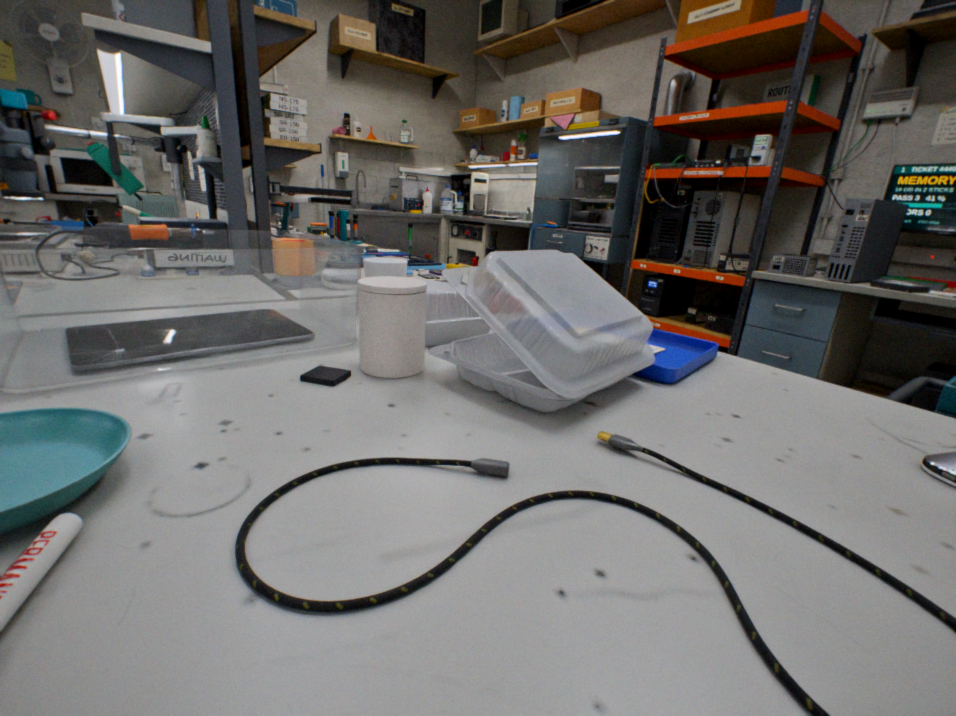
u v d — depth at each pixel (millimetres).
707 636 216
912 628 228
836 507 323
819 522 306
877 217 1840
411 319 495
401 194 4098
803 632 222
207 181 1338
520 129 4239
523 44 3854
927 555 281
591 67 3527
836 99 2358
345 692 181
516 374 480
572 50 3578
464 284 465
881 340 2341
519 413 439
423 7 4154
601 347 423
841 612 235
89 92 3043
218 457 335
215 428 375
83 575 227
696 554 269
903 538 295
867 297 2128
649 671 198
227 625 206
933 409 2026
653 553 267
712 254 2514
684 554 268
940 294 1706
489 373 447
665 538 281
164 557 241
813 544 284
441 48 4357
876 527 304
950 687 199
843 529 300
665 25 3021
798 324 2047
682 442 403
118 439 321
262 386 462
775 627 223
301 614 214
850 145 2337
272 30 1099
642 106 3229
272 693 179
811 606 237
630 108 3306
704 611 230
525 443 384
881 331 2336
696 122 2518
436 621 215
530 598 231
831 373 2129
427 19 4205
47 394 415
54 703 171
